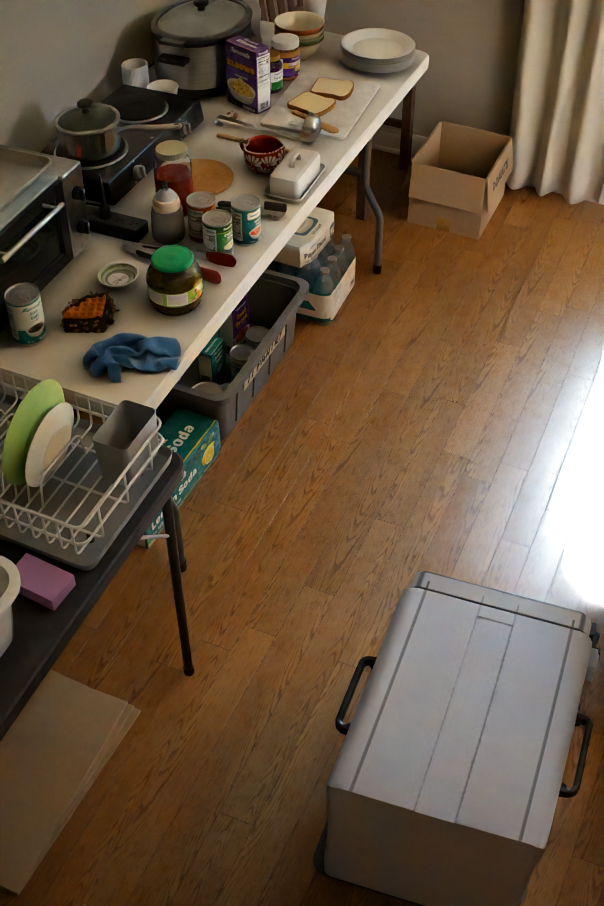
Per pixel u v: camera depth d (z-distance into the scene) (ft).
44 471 6.503
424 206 12.814
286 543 9.569
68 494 6.763
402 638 7.089
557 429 10.599
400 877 6.828
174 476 6.902
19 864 7.372
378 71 10.459
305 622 8.986
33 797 7.743
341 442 10.439
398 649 7.021
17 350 7.582
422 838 6.354
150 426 6.642
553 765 6.402
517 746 6.490
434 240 12.792
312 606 9.100
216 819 7.748
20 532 6.402
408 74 10.585
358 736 6.523
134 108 9.488
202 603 9.107
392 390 10.957
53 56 9.168
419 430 10.565
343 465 10.230
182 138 9.531
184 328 7.757
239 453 10.323
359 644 8.840
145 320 7.818
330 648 8.810
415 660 6.959
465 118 13.505
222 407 10.062
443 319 11.756
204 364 10.812
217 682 8.570
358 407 10.779
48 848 7.524
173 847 7.586
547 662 6.971
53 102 9.399
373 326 11.656
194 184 9.034
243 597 9.156
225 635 8.885
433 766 6.385
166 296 7.663
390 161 14.041
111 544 6.502
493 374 11.146
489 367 11.221
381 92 10.299
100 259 8.338
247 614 9.035
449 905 6.897
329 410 10.744
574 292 12.140
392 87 10.378
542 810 6.171
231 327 11.019
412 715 6.643
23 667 5.883
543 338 11.562
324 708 8.418
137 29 10.293
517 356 11.350
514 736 6.544
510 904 6.612
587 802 7.850
